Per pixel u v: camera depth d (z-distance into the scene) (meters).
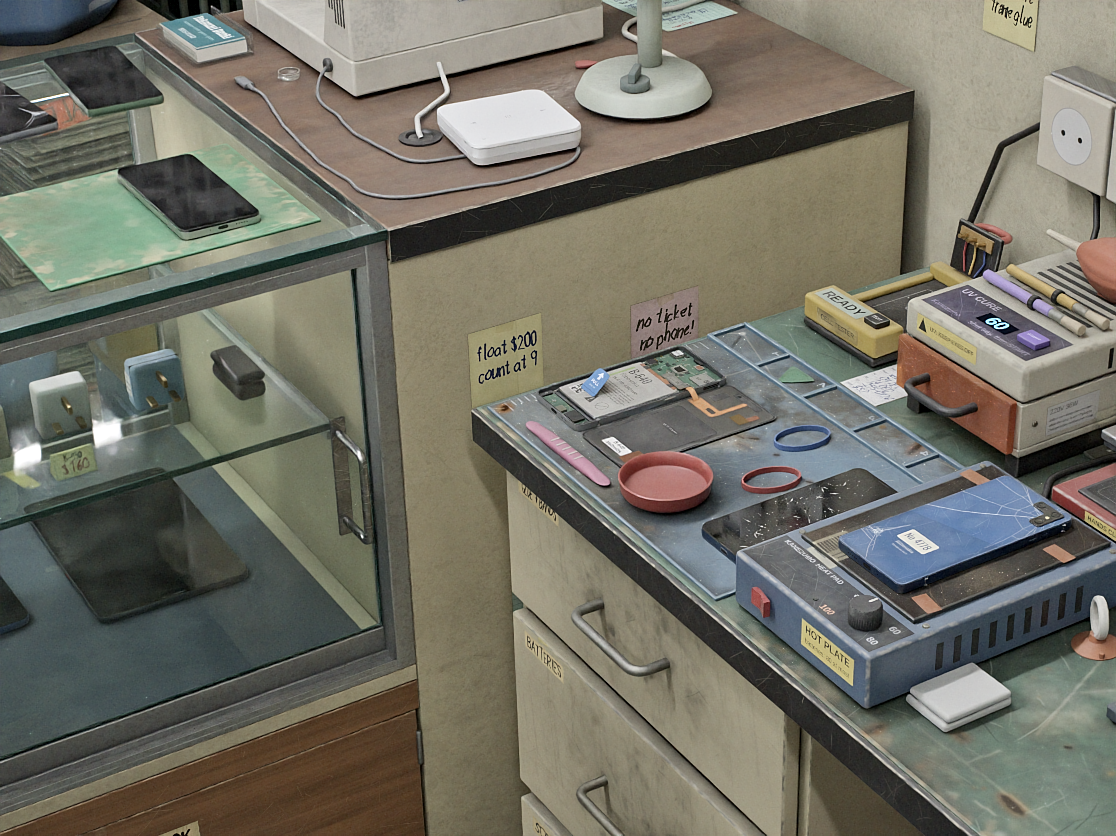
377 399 1.955
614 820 1.969
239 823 2.081
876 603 1.548
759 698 1.676
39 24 3.618
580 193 1.967
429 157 2.010
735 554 1.705
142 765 1.991
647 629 1.808
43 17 3.614
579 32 2.231
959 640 1.563
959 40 2.075
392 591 2.056
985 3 2.027
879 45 2.183
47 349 1.767
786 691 1.590
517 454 1.876
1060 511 1.650
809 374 1.966
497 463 2.056
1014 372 1.767
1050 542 1.631
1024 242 2.075
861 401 1.915
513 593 2.134
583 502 1.798
